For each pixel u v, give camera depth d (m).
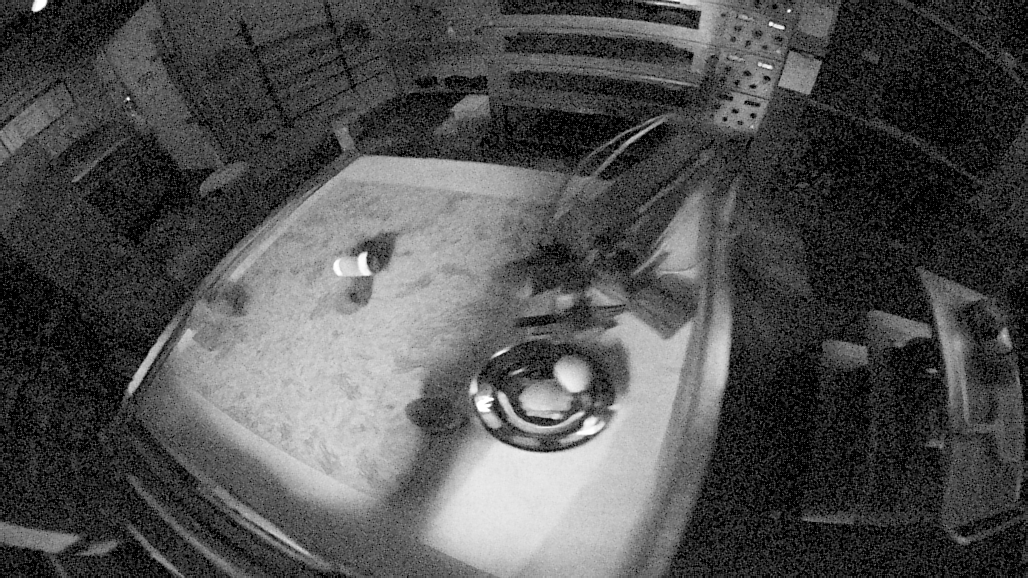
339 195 1.046
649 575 0.363
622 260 0.603
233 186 1.978
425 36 3.100
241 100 1.968
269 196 2.606
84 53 1.028
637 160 2.600
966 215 2.249
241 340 0.706
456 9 2.754
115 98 1.736
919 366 0.804
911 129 1.351
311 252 0.882
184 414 0.569
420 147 2.884
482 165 1.098
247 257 0.892
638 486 0.491
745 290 1.758
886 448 0.649
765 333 1.578
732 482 1.123
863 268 1.795
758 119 1.742
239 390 0.620
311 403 0.608
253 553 0.371
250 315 0.753
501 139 2.652
